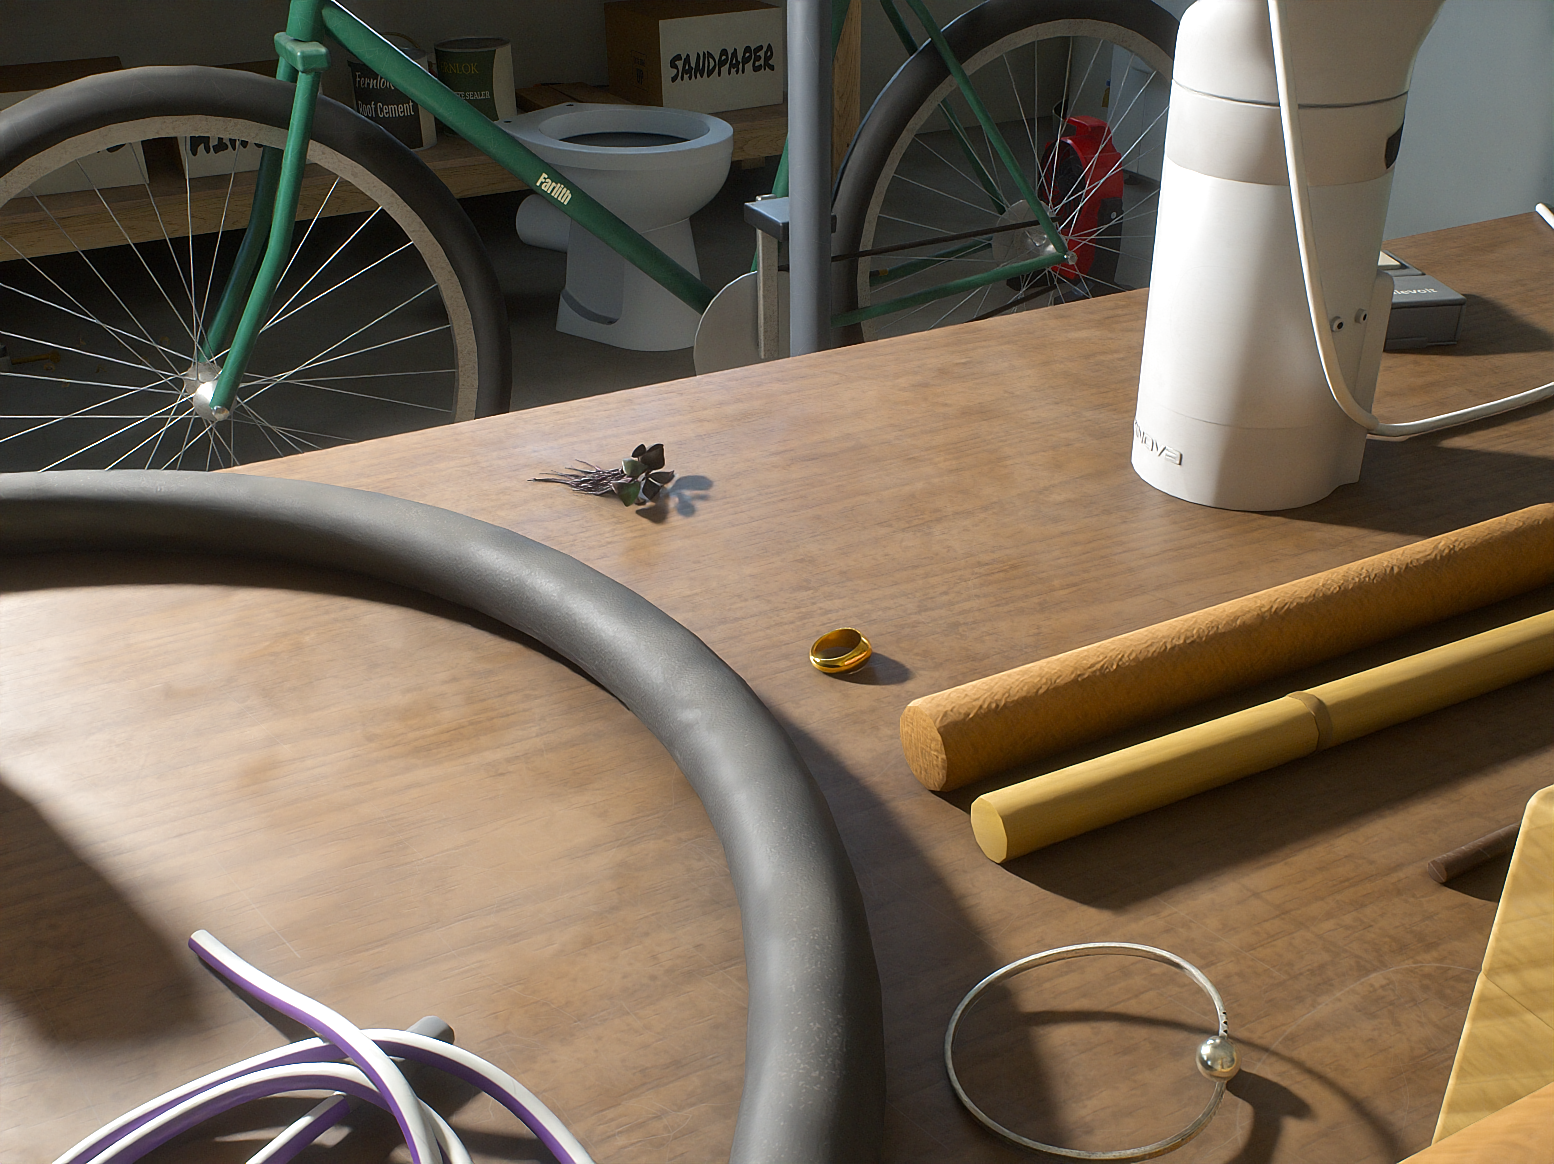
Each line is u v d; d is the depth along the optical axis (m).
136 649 0.576
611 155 2.684
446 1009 0.412
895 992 0.415
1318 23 0.566
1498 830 0.464
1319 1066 0.391
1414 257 0.974
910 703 0.492
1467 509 0.664
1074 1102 0.382
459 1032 0.405
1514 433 0.734
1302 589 0.545
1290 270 0.612
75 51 3.372
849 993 0.371
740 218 3.699
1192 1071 0.390
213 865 0.465
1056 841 0.463
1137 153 3.804
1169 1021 0.405
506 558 0.568
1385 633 0.554
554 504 0.679
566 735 0.523
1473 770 0.500
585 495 0.686
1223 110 0.596
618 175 2.703
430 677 0.556
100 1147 0.367
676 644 0.509
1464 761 0.504
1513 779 0.495
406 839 0.475
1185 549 0.635
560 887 0.455
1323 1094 0.383
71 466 2.491
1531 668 0.536
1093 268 3.037
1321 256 0.610
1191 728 0.490
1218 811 0.483
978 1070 0.391
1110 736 0.519
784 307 1.821
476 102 3.364
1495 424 0.743
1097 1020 0.406
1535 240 1.003
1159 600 0.599
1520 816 0.479
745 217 1.709
